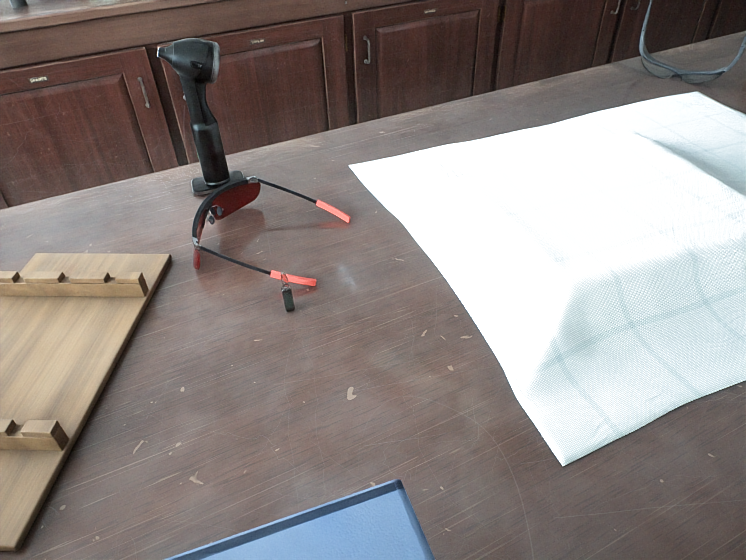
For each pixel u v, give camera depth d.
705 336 0.516
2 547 0.379
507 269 0.561
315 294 0.580
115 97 1.662
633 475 0.413
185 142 1.837
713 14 2.663
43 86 1.564
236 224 0.684
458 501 0.402
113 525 0.395
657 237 0.565
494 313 0.546
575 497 0.401
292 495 0.409
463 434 0.445
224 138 1.889
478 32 2.108
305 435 0.448
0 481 0.415
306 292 0.583
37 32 1.498
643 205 0.610
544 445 0.435
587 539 0.378
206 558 0.256
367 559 0.254
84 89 1.613
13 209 0.726
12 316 0.555
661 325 0.520
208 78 0.653
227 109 1.837
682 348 0.506
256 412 0.467
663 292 0.532
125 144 1.753
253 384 0.490
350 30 1.896
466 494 0.406
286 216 0.695
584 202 0.618
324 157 0.812
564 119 0.887
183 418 0.464
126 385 0.493
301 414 0.464
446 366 0.500
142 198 0.738
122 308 0.560
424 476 0.418
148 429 0.457
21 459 0.429
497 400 0.469
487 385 0.482
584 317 0.505
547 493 0.404
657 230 0.574
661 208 0.605
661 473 0.414
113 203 0.730
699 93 0.947
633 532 0.381
